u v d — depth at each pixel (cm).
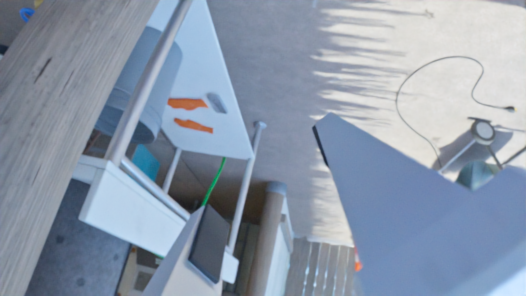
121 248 85.9
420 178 5.1
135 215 78.7
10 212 37.1
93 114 50.9
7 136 38.6
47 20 46.6
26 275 39.7
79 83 47.1
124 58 57.9
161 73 120.9
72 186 79.5
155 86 117.7
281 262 412.8
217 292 9.9
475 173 216.5
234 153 216.9
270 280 323.7
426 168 5.2
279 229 342.1
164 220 94.9
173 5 112.3
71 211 77.1
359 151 7.5
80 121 47.8
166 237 97.2
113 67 54.0
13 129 39.2
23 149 39.3
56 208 45.8
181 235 11.3
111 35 52.4
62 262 72.1
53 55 44.8
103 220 66.0
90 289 75.1
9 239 36.5
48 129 42.6
